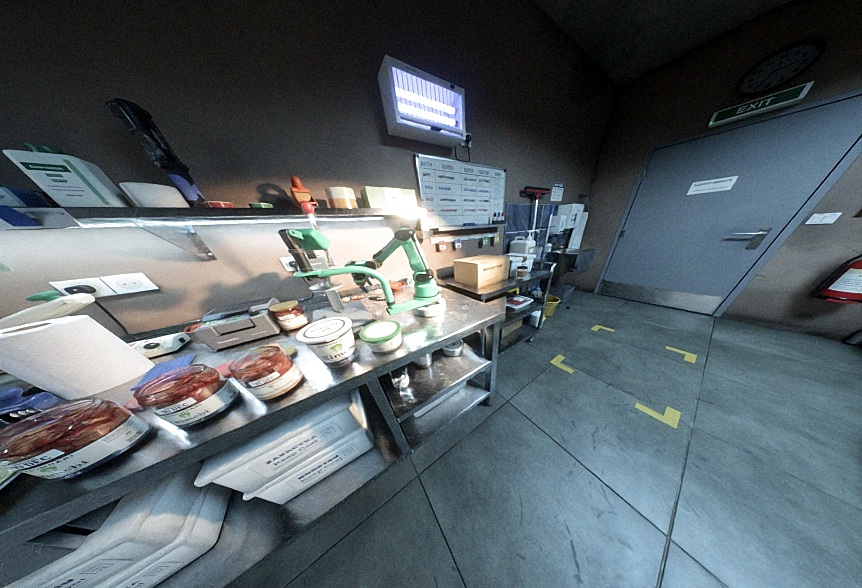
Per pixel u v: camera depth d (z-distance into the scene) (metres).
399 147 0.890
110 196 0.439
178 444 0.297
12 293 0.506
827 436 0.773
